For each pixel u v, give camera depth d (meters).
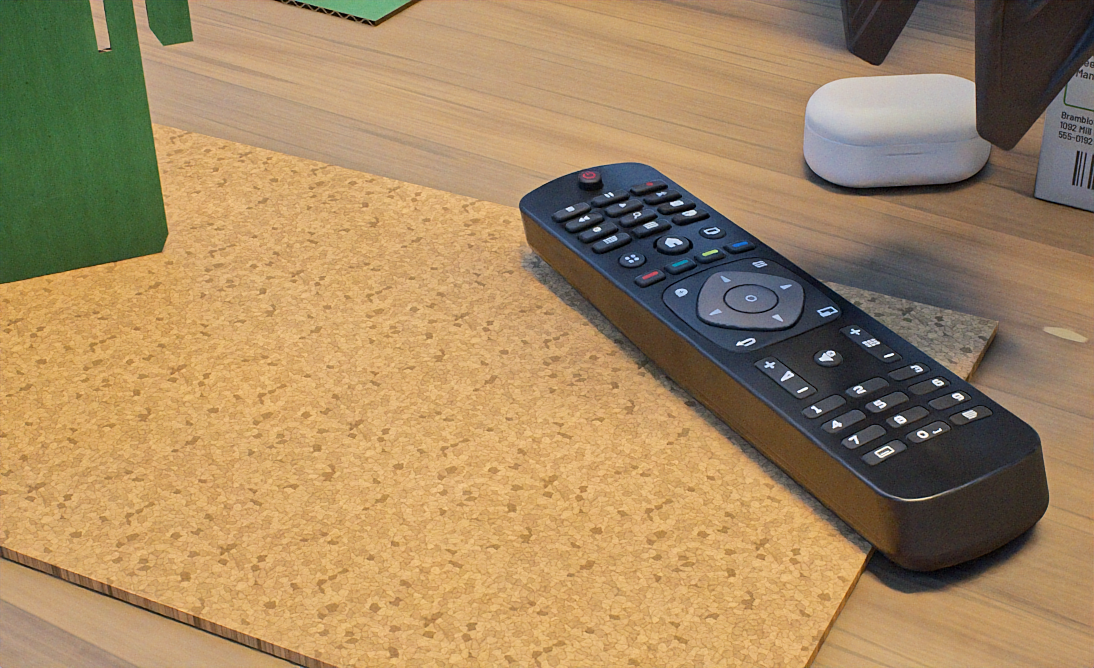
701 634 0.430
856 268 0.574
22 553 0.459
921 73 0.690
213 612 0.439
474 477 0.481
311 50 0.718
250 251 0.581
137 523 0.468
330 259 0.576
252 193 0.613
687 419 0.501
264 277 0.568
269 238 0.588
